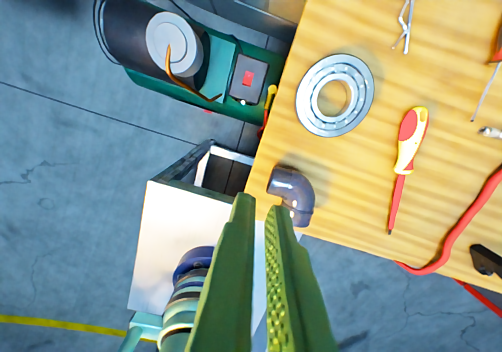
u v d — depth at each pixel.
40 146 1.171
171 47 0.444
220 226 0.530
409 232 0.393
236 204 0.106
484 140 0.330
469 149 0.336
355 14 0.276
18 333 1.709
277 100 0.314
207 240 0.546
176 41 0.440
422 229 0.390
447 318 1.565
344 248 1.375
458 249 0.403
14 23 0.978
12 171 1.228
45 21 0.968
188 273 0.492
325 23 0.279
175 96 0.791
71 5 0.944
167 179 0.523
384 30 0.281
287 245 0.087
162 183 0.496
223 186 1.232
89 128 1.128
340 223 0.390
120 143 1.153
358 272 1.444
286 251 0.085
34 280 1.522
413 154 0.316
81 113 1.101
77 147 1.167
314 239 1.355
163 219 0.526
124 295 1.571
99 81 1.043
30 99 1.085
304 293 0.067
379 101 0.312
